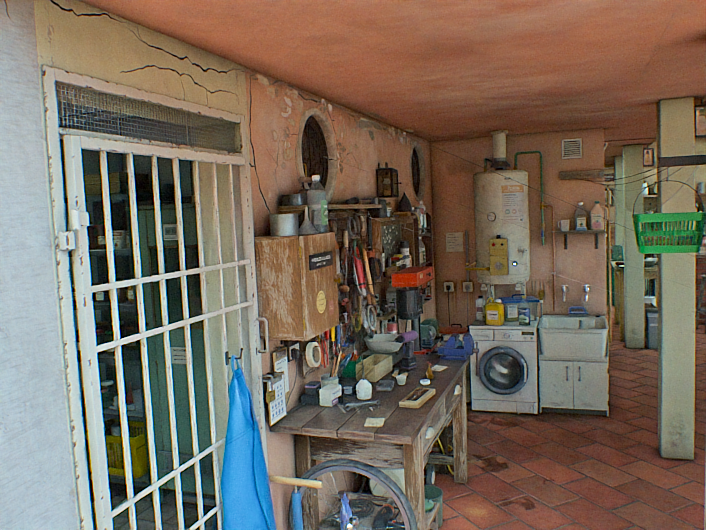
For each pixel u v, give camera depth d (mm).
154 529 3259
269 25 1935
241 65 2428
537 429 4469
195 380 3334
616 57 2561
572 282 5195
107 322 3922
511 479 3668
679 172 3669
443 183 5494
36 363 1484
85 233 1589
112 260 1694
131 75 1822
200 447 3363
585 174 5060
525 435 4365
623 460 3847
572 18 1995
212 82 2232
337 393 2842
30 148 1477
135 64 1839
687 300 3717
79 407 1601
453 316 5572
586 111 4060
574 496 3407
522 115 4128
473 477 3724
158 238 1891
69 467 1574
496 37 2190
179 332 3341
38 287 1495
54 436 1531
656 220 2407
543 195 5212
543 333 4738
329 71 2606
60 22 1567
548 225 5220
